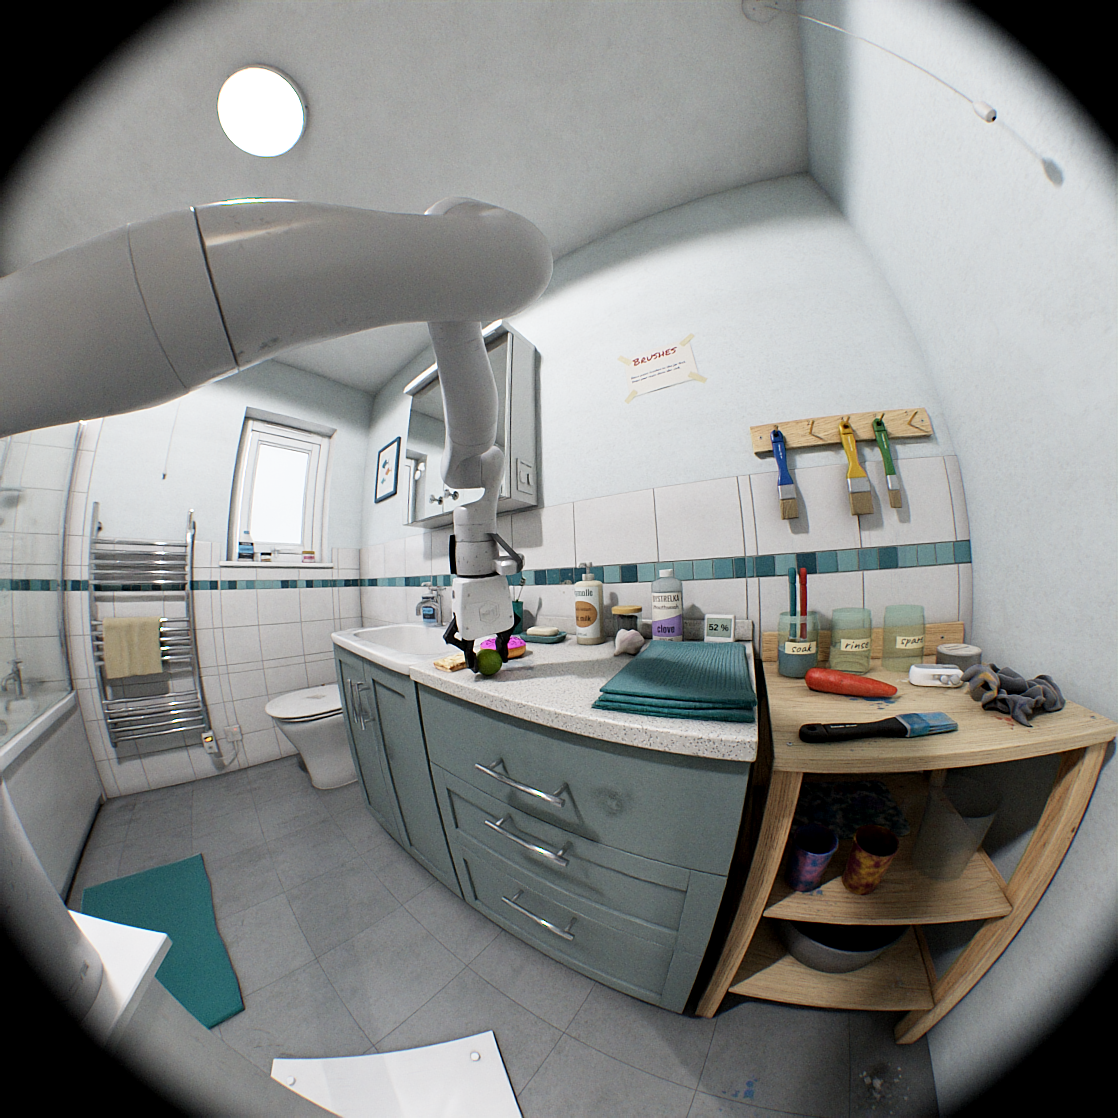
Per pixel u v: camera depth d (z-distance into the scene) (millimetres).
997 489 278
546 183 646
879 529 499
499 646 541
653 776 317
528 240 156
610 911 332
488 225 132
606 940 336
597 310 893
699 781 288
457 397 306
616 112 394
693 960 247
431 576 1302
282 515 1465
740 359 664
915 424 430
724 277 663
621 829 333
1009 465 239
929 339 361
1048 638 164
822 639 551
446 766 533
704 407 722
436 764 556
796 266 547
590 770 362
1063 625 138
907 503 460
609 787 347
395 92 255
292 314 95
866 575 515
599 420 886
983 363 236
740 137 408
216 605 1007
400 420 1562
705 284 695
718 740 270
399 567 1462
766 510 640
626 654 639
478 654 519
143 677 637
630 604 818
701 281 701
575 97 351
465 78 264
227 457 1059
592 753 362
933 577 425
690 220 695
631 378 829
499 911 483
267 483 1376
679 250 727
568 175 618
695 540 731
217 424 989
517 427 926
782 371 609
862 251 433
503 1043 203
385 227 97
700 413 728
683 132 433
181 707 768
